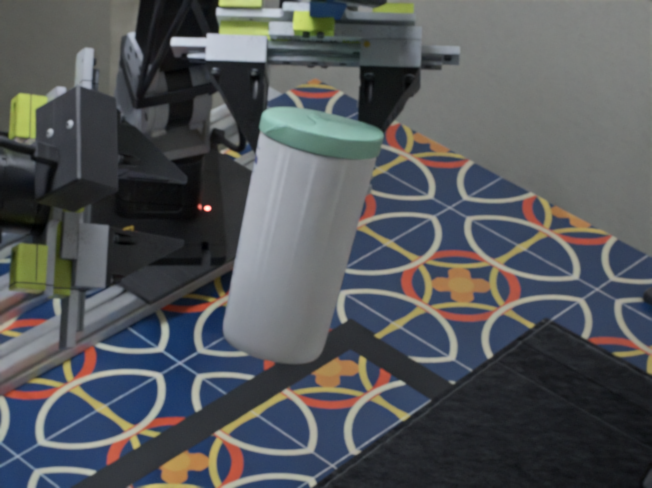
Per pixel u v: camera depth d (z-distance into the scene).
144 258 1.293
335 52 1.363
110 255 1.274
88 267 1.264
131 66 1.774
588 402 1.749
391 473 1.655
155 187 1.851
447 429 1.707
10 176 1.243
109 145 1.205
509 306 1.869
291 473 1.653
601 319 1.860
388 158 2.073
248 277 1.317
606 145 2.171
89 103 1.204
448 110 2.327
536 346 1.813
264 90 1.353
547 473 1.666
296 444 1.685
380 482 1.645
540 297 1.884
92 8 2.492
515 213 2.002
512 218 1.994
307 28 1.342
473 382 1.763
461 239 1.957
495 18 2.213
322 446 1.684
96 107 1.207
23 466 1.639
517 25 2.193
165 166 1.314
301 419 1.712
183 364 1.766
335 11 1.339
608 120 2.154
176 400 1.723
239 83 1.352
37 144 1.189
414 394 1.751
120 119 1.291
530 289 1.894
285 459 1.668
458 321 1.844
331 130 1.291
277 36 1.356
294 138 1.278
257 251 1.309
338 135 1.281
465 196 2.022
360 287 1.879
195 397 1.728
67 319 1.265
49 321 1.756
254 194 1.310
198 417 1.706
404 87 1.345
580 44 2.139
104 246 1.270
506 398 1.747
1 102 2.733
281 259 1.302
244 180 1.956
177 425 1.695
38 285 1.245
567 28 2.143
